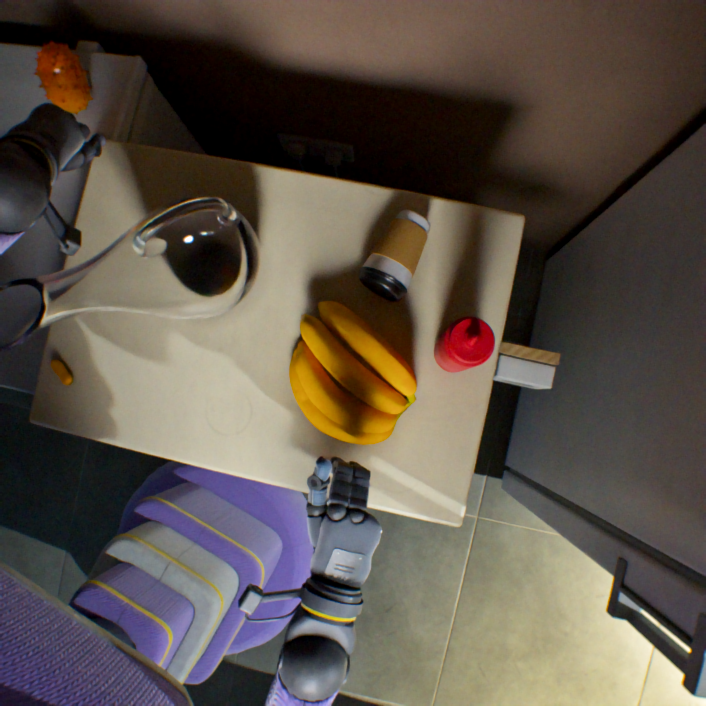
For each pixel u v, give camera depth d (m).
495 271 0.758
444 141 1.128
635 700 1.595
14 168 0.470
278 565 1.512
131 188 0.800
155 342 0.786
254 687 1.679
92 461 1.750
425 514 0.748
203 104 1.186
